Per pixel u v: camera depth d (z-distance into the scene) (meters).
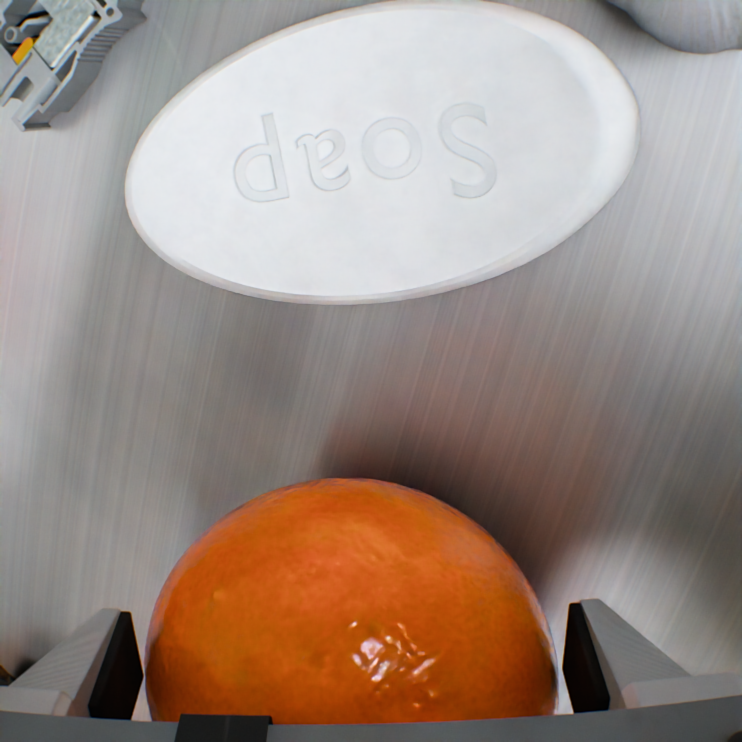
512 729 0.107
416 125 0.158
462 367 0.194
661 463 0.186
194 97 0.166
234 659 0.145
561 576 0.199
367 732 0.107
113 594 0.238
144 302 0.213
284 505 0.164
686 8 0.131
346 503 0.162
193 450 0.219
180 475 0.222
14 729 0.106
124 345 0.217
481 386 0.193
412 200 0.162
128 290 0.213
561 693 0.206
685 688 0.125
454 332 0.192
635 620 0.196
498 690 0.148
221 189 0.169
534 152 0.149
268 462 0.213
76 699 0.134
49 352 0.225
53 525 0.239
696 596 0.190
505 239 0.156
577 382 0.187
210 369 0.212
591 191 0.146
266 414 0.210
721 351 0.176
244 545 0.158
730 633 0.190
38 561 0.244
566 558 0.197
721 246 0.171
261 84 0.164
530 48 0.144
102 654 0.150
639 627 0.196
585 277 0.181
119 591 0.237
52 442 0.231
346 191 0.165
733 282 0.172
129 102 0.201
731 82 0.163
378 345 0.198
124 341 0.217
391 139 0.160
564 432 0.190
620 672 0.138
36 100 0.197
